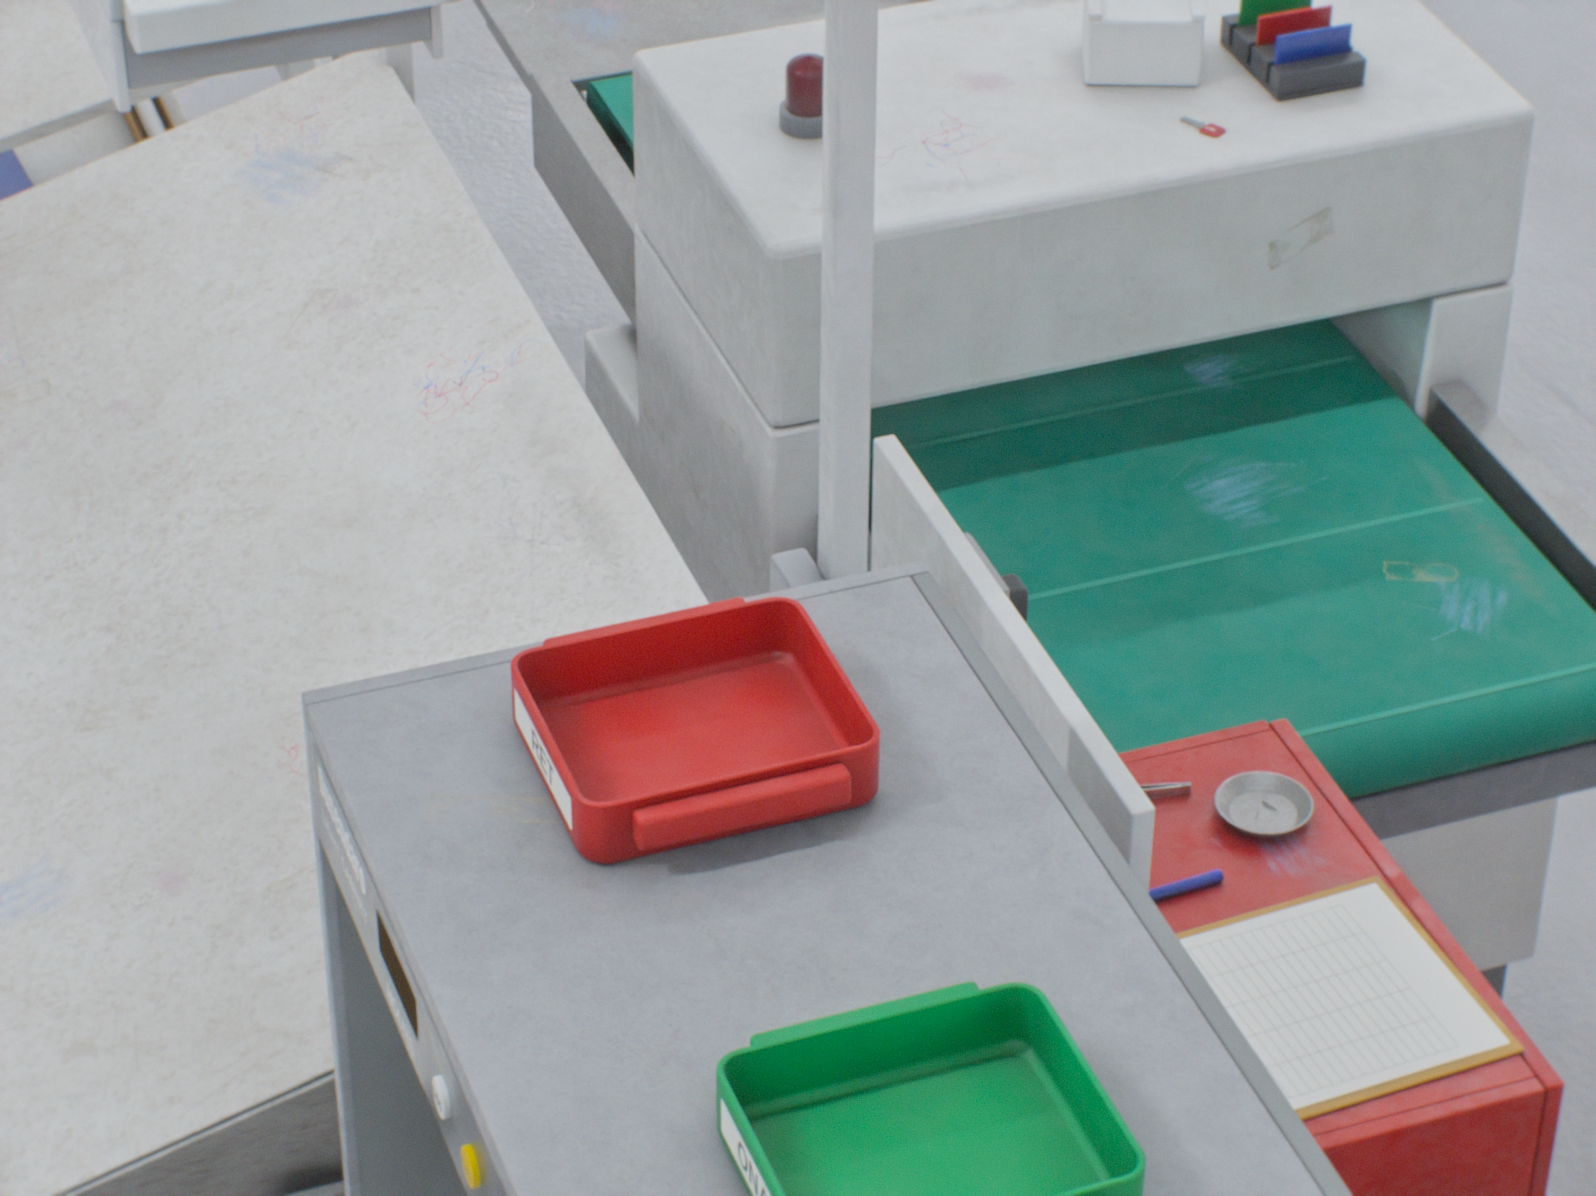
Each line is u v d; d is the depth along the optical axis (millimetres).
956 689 2497
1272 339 4159
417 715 2475
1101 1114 2122
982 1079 2192
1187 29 3894
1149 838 2665
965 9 4074
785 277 3692
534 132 4668
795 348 3744
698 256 3912
